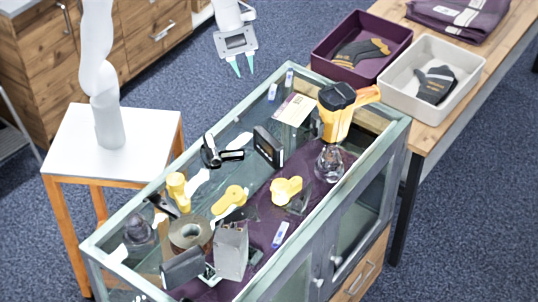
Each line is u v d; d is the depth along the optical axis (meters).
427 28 2.965
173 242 1.899
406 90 2.688
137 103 3.783
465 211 3.306
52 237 3.180
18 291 2.989
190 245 1.893
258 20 4.292
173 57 4.046
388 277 3.055
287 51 4.094
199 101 3.798
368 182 2.236
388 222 2.678
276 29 4.234
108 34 2.061
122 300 2.964
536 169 3.490
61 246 3.147
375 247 2.686
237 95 3.834
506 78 3.952
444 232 3.222
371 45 2.853
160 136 2.503
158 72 3.956
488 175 3.460
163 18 3.769
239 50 2.014
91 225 3.228
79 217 3.259
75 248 2.700
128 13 3.521
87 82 2.218
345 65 2.768
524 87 3.902
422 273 3.071
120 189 3.375
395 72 2.709
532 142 3.616
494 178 3.447
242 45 2.002
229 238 1.780
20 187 3.377
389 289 3.014
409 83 2.716
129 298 2.971
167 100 3.801
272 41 4.155
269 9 4.370
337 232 2.198
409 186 2.708
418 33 2.941
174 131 2.522
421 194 3.373
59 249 3.136
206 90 3.858
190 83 3.896
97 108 2.319
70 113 2.578
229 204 1.992
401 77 2.739
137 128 2.529
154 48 3.820
